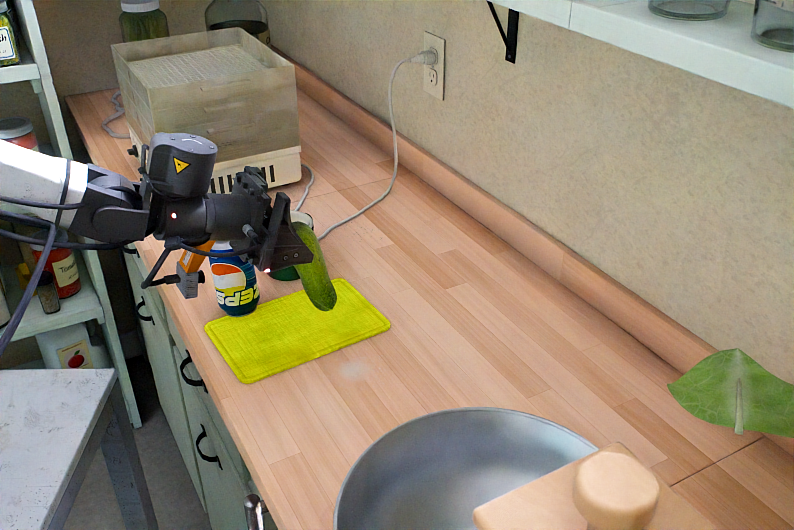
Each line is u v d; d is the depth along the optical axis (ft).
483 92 4.228
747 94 2.742
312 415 3.149
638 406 3.179
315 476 2.868
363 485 2.474
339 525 2.256
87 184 2.626
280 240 3.075
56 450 3.072
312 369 3.400
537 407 3.179
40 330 6.161
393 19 4.915
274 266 3.086
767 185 2.769
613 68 3.297
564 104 3.647
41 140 6.599
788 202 2.711
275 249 3.066
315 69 6.323
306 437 3.042
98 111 6.184
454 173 4.672
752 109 2.740
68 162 2.683
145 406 7.384
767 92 1.977
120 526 6.177
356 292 3.896
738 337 3.080
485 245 4.314
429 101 4.786
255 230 2.965
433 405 3.194
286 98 4.632
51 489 2.900
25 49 5.649
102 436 3.354
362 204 4.754
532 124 3.911
